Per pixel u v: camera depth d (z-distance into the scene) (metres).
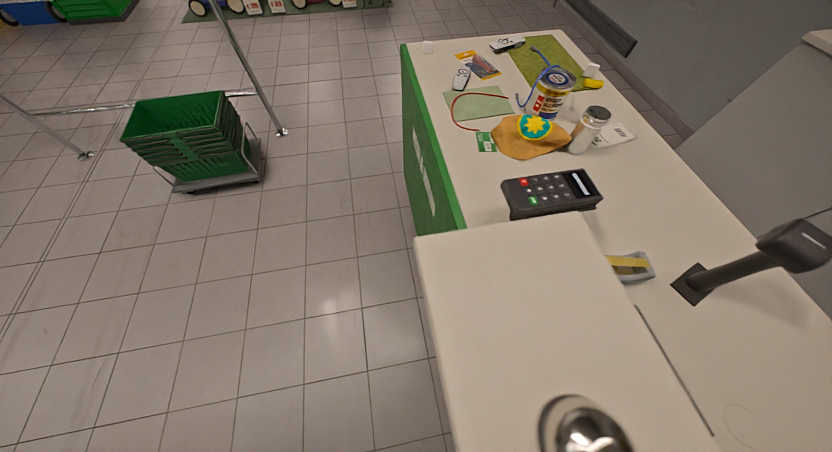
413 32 2.906
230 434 1.160
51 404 1.211
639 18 2.282
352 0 3.129
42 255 1.577
